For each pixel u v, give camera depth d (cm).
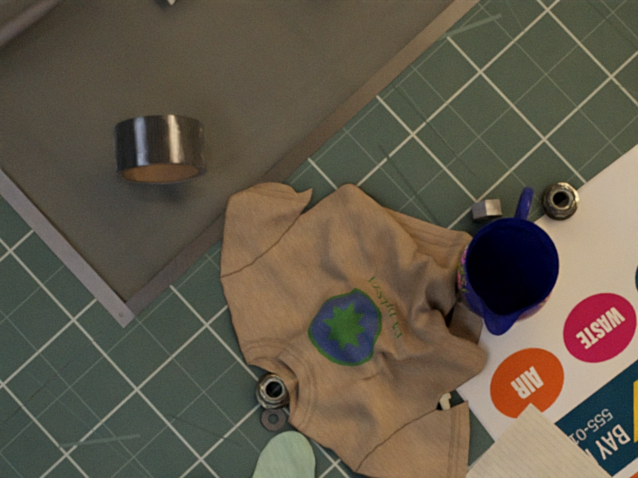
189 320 166.0
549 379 166.0
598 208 167.6
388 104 168.3
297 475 164.5
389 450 164.3
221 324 166.0
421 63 168.7
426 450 164.9
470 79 168.6
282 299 166.1
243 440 165.0
